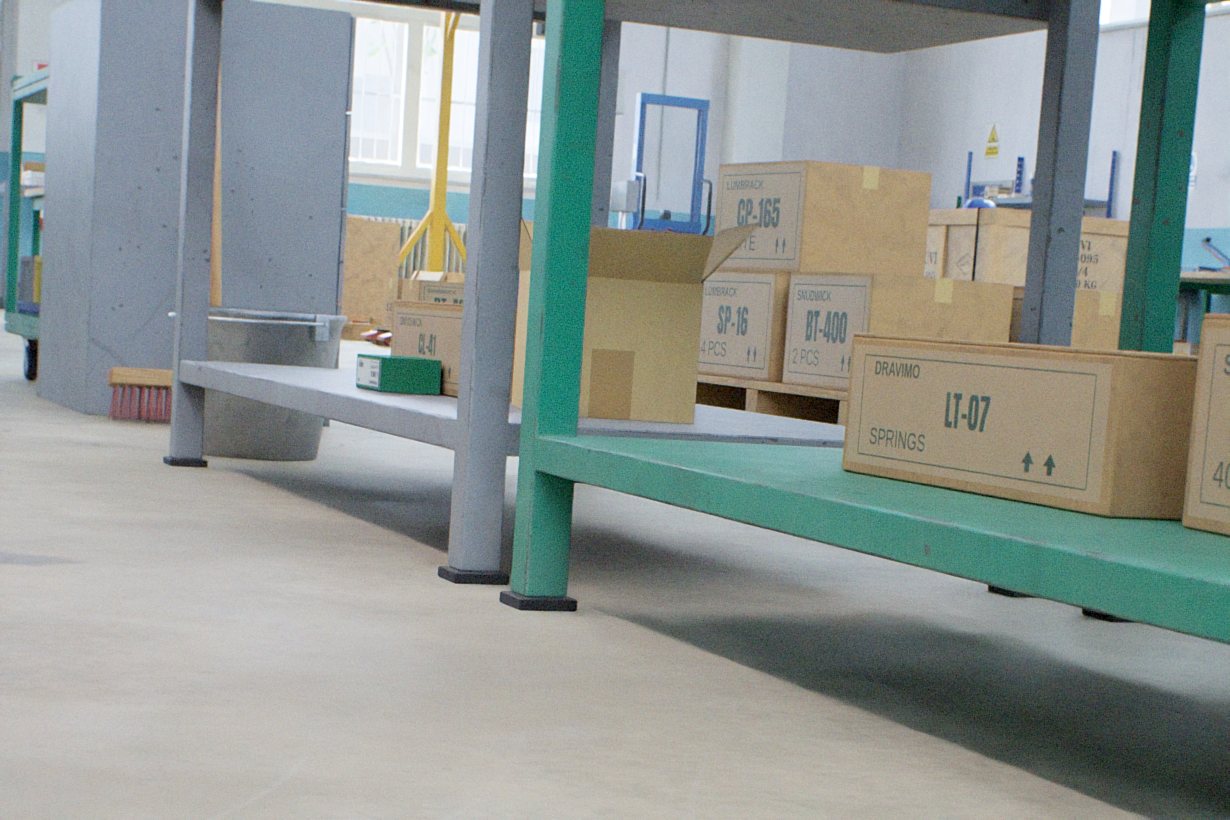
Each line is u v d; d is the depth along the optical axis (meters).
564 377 2.348
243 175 5.252
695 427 2.767
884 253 6.681
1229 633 1.323
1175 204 2.585
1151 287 2.589
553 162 2.312
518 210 2.518
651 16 2.988
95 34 5.145
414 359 3.149
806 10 2.828
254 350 4.139
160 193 5.190
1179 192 2.585
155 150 5.172
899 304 6.092
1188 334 17.696
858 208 6.621
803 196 6.549
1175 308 2.604
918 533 1.646
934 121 21.212
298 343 4.161
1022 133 19.858
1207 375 1.678
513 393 3.022
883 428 2.040
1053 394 1.812
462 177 20.391
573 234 2.330
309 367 3.985
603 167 4.119
